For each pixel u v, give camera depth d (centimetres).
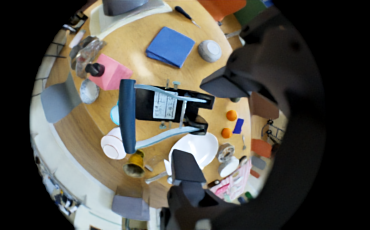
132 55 24.3
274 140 162.1
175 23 22.0
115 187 143.1
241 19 59.7
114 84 19.5
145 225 194.2
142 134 35.8
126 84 10.4
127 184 143.5
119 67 16.4
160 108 30.4
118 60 23.6
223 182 69.7
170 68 29.2
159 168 44.6
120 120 12.1
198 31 24.8
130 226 180.8
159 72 29.0
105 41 18.2
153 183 153.3
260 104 69.4
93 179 117.5
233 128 45.7
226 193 96.2
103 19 10.7
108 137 23.8
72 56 9.5
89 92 23.7
